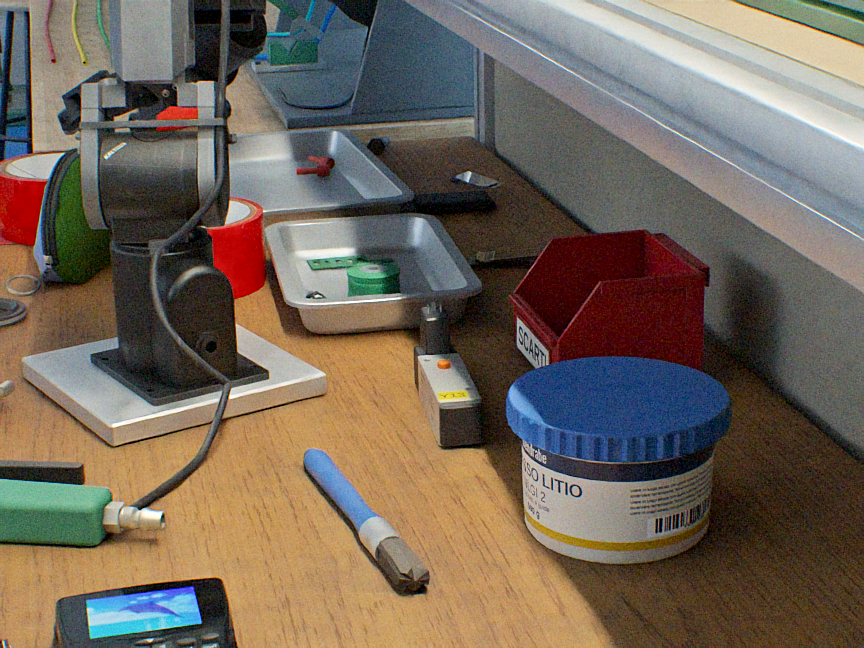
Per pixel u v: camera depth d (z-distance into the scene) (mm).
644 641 767
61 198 1278
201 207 1015
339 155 1659
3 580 837
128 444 999
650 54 596
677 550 845
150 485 942
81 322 1216
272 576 835
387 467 959
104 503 872
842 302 986
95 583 832
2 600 817
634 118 618
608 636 772
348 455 977
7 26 5048
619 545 835
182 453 984
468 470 953
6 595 822
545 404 848
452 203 1477
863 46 593
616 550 836
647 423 821
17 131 6128
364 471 955
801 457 961
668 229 1261
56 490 880
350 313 1167
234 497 925
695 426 817
